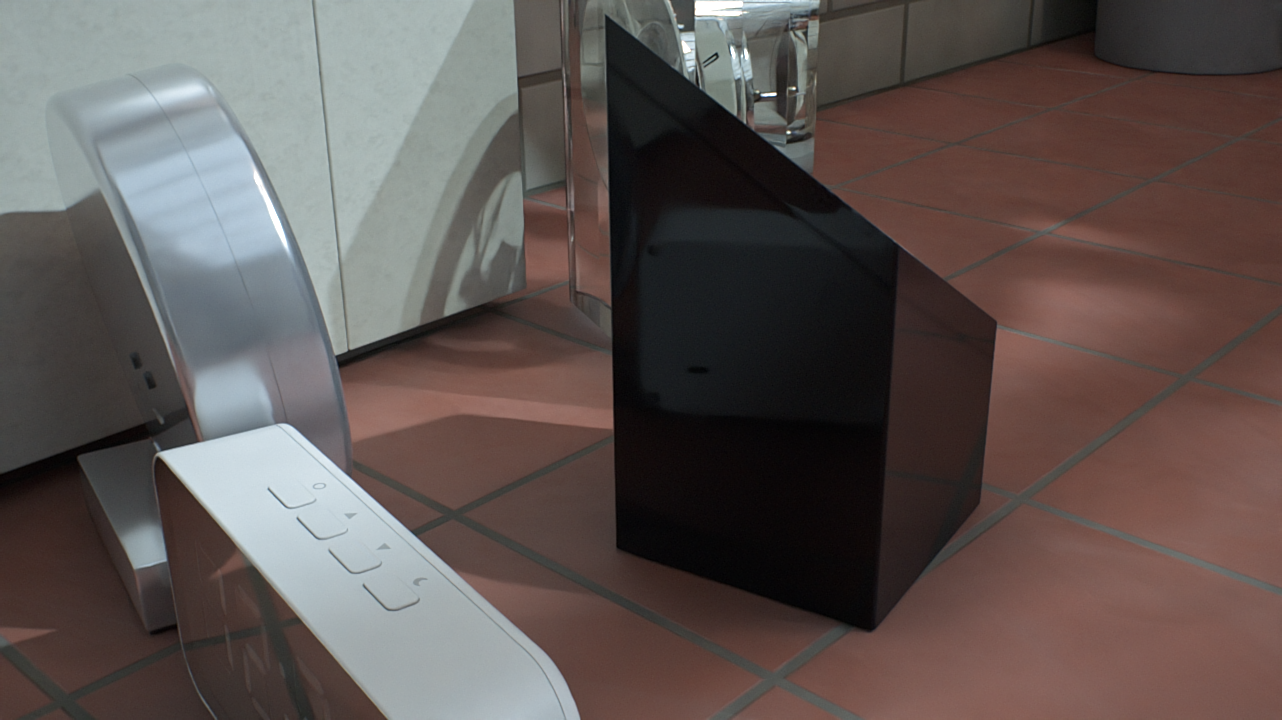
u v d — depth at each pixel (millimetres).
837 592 444
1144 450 558
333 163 600
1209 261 771
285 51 569
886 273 396
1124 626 444
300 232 597
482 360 654
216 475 368
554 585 471
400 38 609
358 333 635
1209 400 602
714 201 419
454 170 652
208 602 376
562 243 816
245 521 345
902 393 419
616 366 462
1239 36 1218
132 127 407
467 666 288
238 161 406
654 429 463
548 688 286
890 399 411
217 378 397
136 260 389
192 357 392
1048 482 534
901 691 414
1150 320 690
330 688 301
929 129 1063
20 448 529
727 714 405
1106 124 1071
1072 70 1264
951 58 1255
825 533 439
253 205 402
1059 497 523
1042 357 648
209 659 391
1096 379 624
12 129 495
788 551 449
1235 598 458
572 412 599
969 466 496
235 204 401
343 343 630
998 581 470
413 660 290
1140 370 633
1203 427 577
